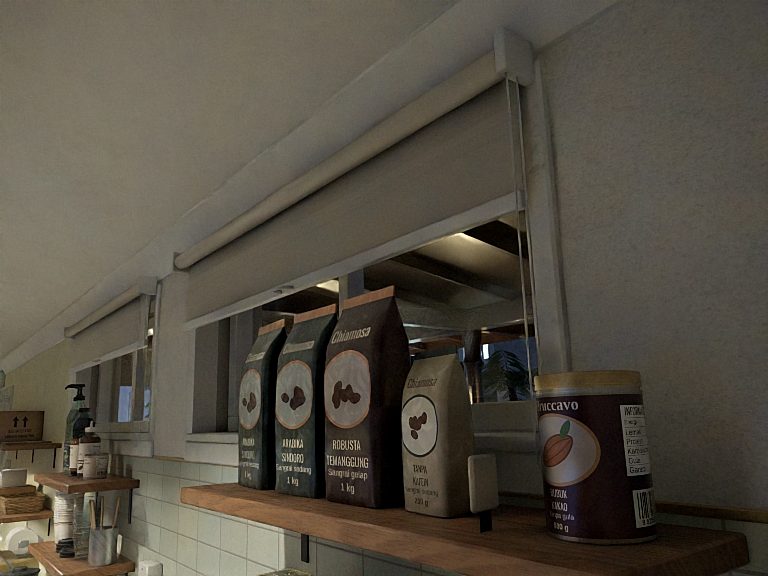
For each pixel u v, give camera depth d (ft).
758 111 1.957
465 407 2.394
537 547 1.734
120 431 8.590
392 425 2.669
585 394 1.826
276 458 3.274
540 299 2.530
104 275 7.683
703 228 2.059
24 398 14.182
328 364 2.961
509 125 2.529
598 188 2.403
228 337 5.889
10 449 9.752
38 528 11.121
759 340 1.886
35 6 2.759
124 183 4.796
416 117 3.040
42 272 7.445
